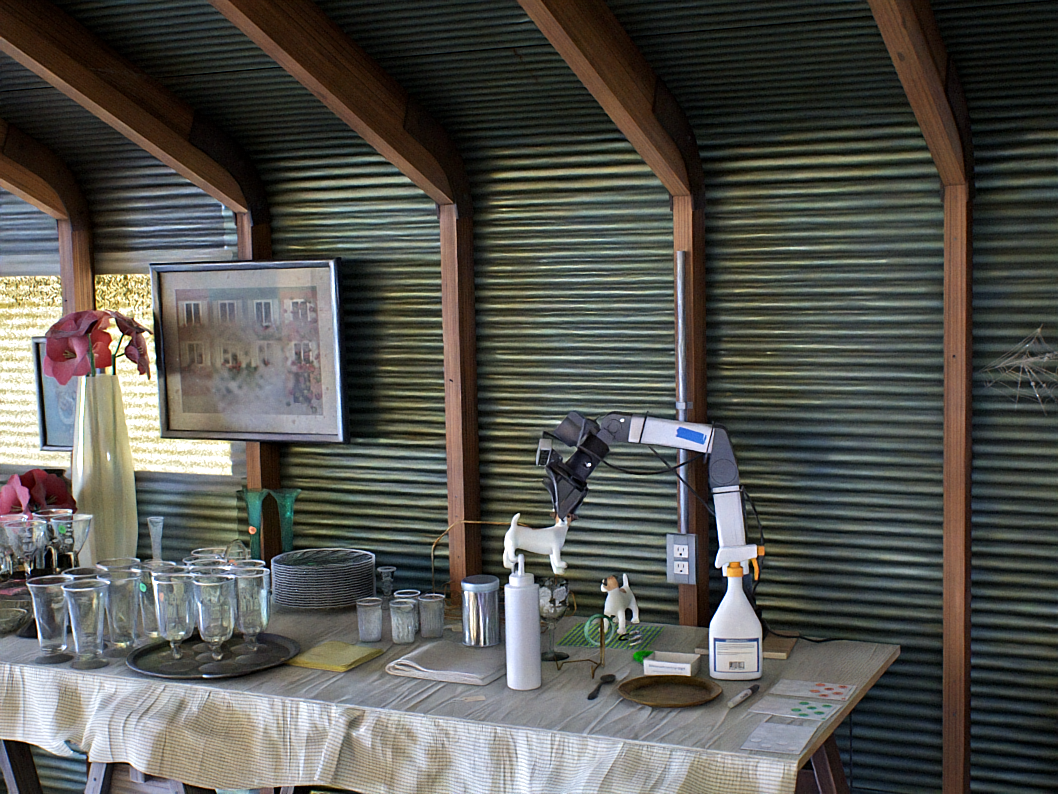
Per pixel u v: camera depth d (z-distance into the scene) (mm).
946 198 3260
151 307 4312
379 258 3979
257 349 4044
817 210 3478
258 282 4019
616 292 3702
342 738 2934
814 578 3560
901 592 3480
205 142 3841
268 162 4024
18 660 3368
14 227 4504
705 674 3131
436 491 3972
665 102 3318
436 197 3738
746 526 3349
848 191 3434
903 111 3272
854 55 3094
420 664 3157
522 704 2953
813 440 3531
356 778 2950
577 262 3744
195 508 4320
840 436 3506
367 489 4062
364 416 4044
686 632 3476
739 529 3306
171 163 3775
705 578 3646
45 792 4664
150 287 4309
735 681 3076
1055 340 3285
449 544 3865
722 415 3618
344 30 3296
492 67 3375
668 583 3716
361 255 4003
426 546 4008
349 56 3318
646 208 3648
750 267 3558
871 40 3023
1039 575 3346
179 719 3071
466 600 3392
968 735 3410
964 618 3333
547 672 3172
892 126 3322
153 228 4281
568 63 2973
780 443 3563
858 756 3558
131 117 3600
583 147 3639
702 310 3588
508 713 2899
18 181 4110
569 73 3356
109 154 4187
